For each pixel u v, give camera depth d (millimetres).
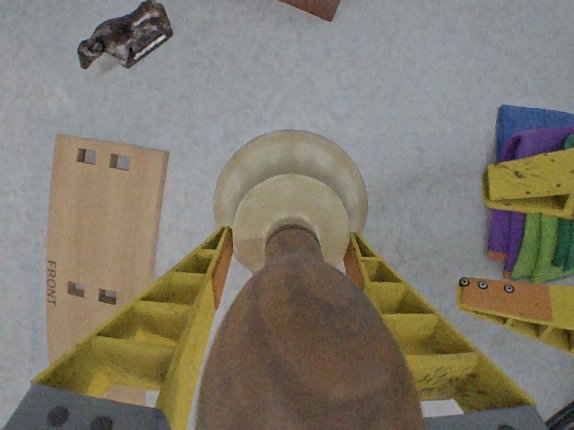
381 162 224
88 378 69
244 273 228
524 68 222
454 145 226
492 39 217
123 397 222
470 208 234
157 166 202
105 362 72
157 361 70
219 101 210
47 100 200
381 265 108
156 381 75
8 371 225
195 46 204
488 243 239
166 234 220
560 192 62
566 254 221
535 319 94
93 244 205
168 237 220
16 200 208
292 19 206
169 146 212
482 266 242
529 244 224
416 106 221
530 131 208
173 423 61
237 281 228
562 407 276
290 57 210
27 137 202
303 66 211
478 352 71
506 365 259
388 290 96
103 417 51
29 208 209
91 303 210
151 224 206
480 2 213
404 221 231
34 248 214
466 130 226
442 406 259
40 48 194
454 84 220
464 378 73
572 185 60
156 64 204
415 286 239
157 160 201
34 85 198
